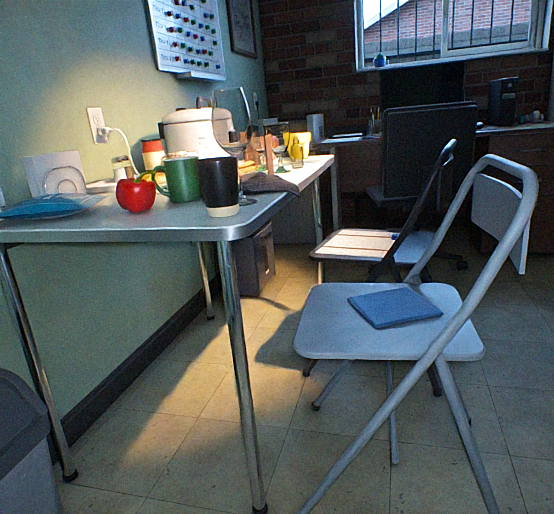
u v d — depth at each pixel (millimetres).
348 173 3054
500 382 1397
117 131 1508
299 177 1172
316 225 1723
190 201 955
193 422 1346
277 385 1491
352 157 3008
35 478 801
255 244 2171
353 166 3027
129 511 1055
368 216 3208
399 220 3236
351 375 1507
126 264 1562
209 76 2060
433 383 1349
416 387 1411
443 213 3144
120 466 1199
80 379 1342
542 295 1964
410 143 1950
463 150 1951
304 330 925
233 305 828
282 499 1047
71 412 1300
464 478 1057
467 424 828
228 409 1391
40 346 1191
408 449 1162
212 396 1465
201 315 2087
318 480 1091
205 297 1992
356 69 2971
